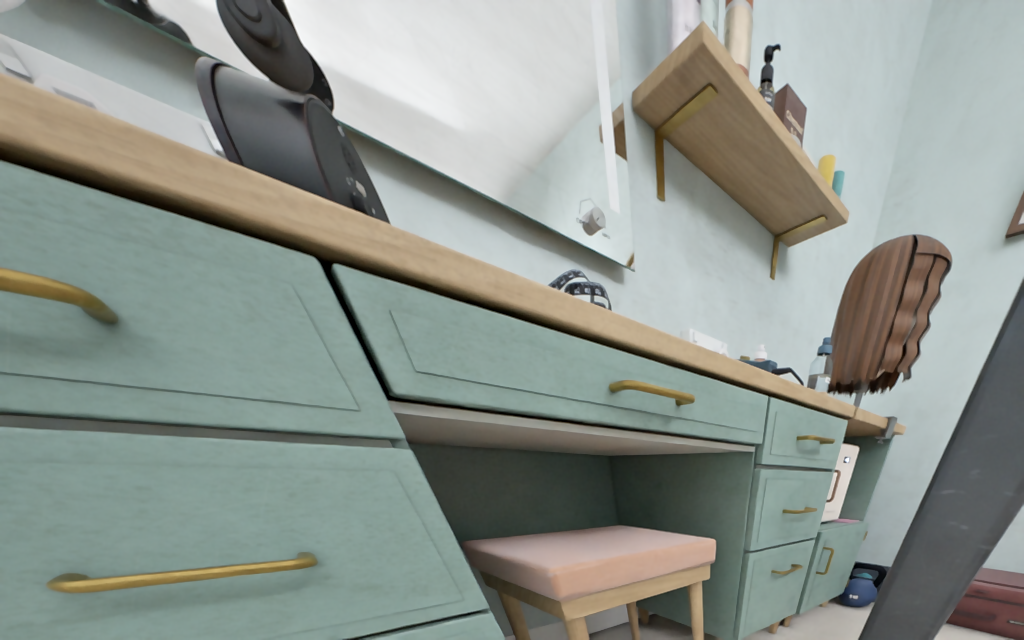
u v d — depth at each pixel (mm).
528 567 447
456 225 502
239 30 205
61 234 153
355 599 288
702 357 400
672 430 425
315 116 236
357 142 418
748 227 804
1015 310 110
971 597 1124
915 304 682
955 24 841
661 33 552
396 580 301
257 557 239
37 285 141
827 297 1089
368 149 426
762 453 570
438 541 310
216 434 214
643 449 586
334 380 225
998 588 1071
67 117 142
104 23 308
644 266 695
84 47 307
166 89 337
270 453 222
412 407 268
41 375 164
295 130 228
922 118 938
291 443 227
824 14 698
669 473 721
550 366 303
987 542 146
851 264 1091
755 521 651
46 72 291
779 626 1166
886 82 868
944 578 162
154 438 192
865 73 818
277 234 189
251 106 221
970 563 153
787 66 698
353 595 286
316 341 212
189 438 200
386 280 221
